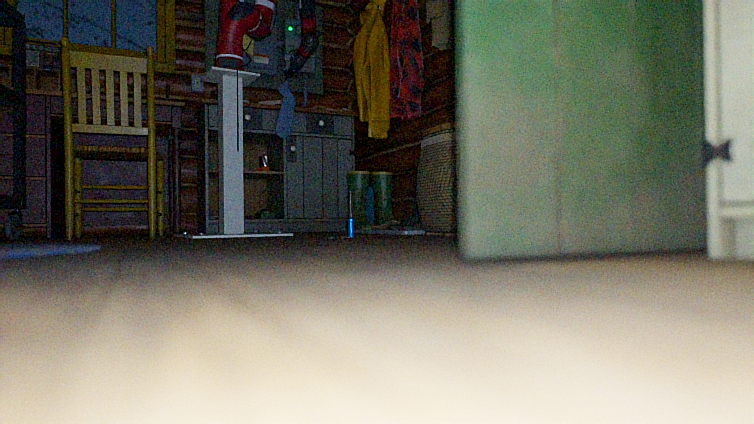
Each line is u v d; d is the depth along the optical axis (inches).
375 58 124.53
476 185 30.50
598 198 33.96
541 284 21.06
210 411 7.33
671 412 7.10
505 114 31.32
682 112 36.94
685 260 31.88
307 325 13.32
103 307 16.56
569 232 33.03
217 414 7.31
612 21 34.59
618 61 34.75
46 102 100.04
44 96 99.59
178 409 7.43
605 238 34.14
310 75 143.46
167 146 127.15
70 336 12.34
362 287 20.77
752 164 30.44
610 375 8.79
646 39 35.73
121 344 11.46
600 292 18.61
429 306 16.02
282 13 141.26
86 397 7.99
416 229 94.49
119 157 103.68
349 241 67.37
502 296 17.92
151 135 94.48
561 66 32.95
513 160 31.50
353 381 8.73
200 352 10.67
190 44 132.46
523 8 31.91
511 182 31.42
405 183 120.93
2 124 96.50
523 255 31.69
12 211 89.48
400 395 7.91
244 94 137.71
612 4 34.61
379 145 134.24
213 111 115.31
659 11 36.22
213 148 131.83
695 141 37.40
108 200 92.30
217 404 7.61
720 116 32.16
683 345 10.79
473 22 30.56
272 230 122.60
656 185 35.91
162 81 128.22
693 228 37.22
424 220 87.32
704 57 37.86
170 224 126.39
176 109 110.71
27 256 42.28
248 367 9.53
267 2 105.10
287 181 122.82
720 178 32.30
